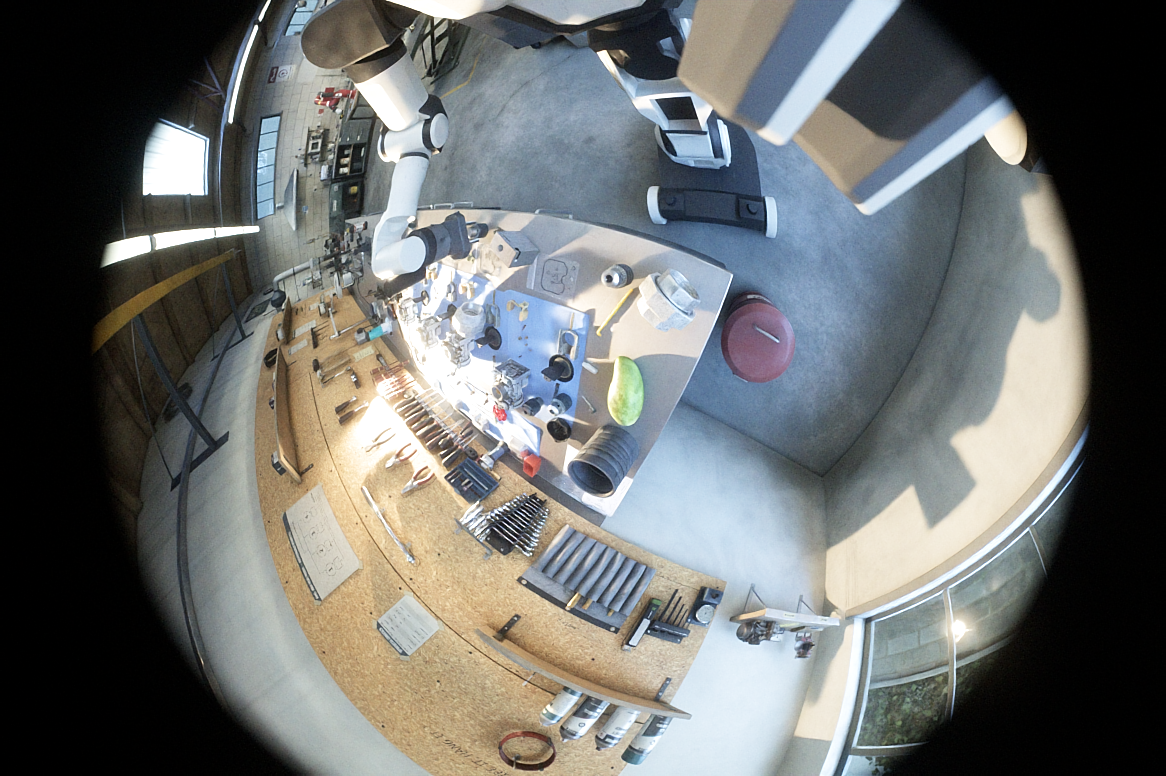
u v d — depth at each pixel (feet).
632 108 2.707
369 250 3.645
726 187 2.504
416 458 2.695
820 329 2.974
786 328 2.245
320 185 6.286
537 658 1.134
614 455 1.839
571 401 2.150
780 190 2.375
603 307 1.690
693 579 2.109
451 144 4.761
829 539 2.343
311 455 1.864
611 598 1.842
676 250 1.292
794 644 0.993
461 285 2.238
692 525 2.877
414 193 0.973
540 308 1.950
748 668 0.928
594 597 1.822
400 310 2.869
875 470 2.059
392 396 3.211
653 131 2.856
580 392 2.116
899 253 1.378
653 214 3.236
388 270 1.076
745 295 3.173
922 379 1.402
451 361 2.489
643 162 3.291
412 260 1.097
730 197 2.508
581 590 1.874
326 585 0.788
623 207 3.911
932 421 1.007
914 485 1.003
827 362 3.073
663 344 1.589
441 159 5.209
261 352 2.544
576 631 1.512
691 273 1.309
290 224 5.299
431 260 1.346
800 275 2.856
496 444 3.331
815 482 3.611
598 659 1.240
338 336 3.869
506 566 1.997
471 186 5.200
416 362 3.915
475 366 2.786
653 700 0.763
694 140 1.277
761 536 2.686
